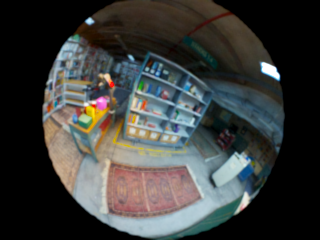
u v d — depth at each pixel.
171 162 1.604
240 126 4.062
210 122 6.120
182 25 0.924
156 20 0.895
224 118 5.880
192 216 0.337
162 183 1.023
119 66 5.039
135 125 1.563
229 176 0.804
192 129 2.094
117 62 5.006
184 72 1.380
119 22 0.778
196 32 1.005
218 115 6.657
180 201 0.702
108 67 3.676
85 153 0.727
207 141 3.509
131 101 1.323
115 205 0.313
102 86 4.025
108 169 0.816
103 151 1.054
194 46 0.860
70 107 1.119
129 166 1.099
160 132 1.843
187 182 1.153
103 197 0.321
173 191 0.903
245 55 0.573
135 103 1.388
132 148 1.530
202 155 2.248
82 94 1.295
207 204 0.559
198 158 2.043
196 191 0.935
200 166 1.719
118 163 1.035
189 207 0.563
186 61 3.214
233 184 0.951
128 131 1.591
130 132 1.616
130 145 1.579
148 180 0.996
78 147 0.582
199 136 3.708
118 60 4.945
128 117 1.442
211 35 0.694
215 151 2.797
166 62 1.218
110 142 1.341
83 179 0.321
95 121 0.739
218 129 6.265
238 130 4.170
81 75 1.640
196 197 0.785
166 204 0.620
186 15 0.425
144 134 1.731
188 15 0.410
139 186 0.823
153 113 1.608
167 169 1.374
